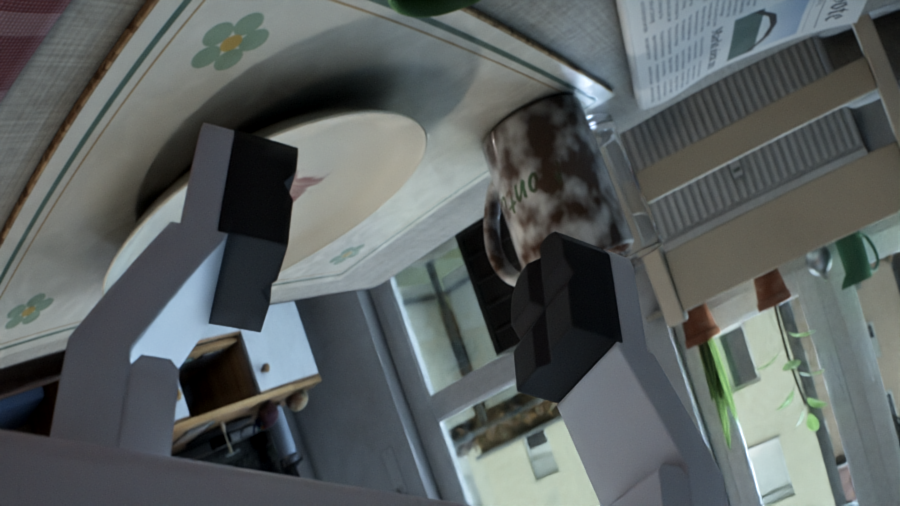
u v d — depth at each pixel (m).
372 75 0.317
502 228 1.363
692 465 0.110
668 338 2.822
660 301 1.005
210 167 0.085
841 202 0.882
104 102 0.213
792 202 0.914
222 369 2.869
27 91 0.180
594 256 0.116
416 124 0.344
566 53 0.410
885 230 2.479
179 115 0.256
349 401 3.442
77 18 0.167
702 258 0.979
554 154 0.454
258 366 2.848
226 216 0.084
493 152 0.471
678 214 2.568
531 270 0.123
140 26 0.188
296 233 0.437
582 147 0.460
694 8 0.385
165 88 0.232
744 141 0.906
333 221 0.441
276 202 0.089
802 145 2.340
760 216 0.938
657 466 0.113
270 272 0.091
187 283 0.079
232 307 0.096
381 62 0.309
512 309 0.127
